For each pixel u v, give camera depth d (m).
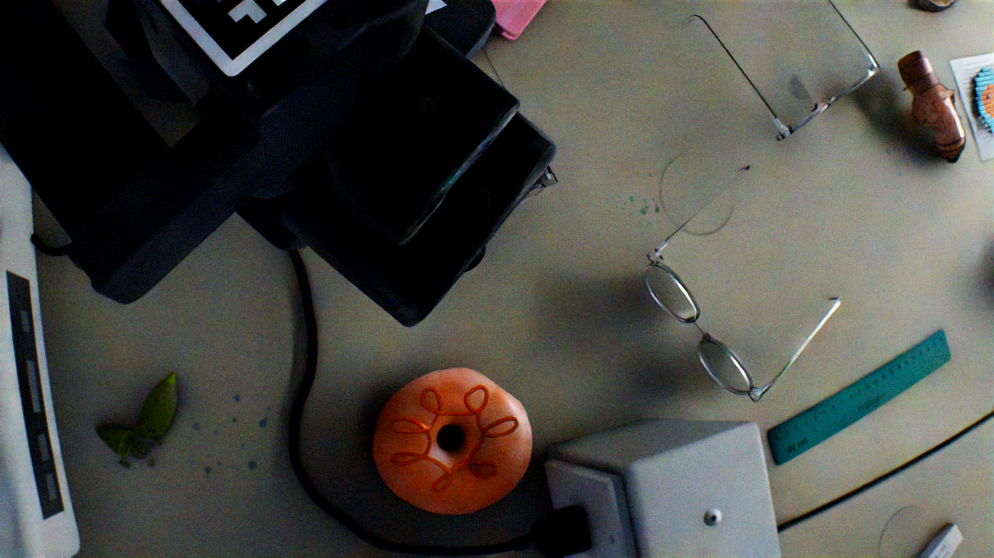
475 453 0.450
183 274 0.486
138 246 0.146
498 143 0.236
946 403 0.559
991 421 0.561
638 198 0.572
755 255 0.574
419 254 0.219
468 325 0.513
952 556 0.505
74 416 0.433
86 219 0.148
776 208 0.592
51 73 0.158
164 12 0.154
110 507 0.416
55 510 0.360
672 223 0.570
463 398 0.460
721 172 0.594
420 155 0.217
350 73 0.178
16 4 0.161
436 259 0.219
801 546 0.492
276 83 0.153
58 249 0.457
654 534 0.343
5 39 0.158
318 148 0.209
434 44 0.230
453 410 0.456
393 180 0.213
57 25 0.162
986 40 0.722
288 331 0.488
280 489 0.447
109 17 0.482
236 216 0.508
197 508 0.430
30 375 0.384
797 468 0.516
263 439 0.458
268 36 0.157
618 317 0.536
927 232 0.616
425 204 0.212
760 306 0.559
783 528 0.499
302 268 0.499
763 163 0.604
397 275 0.216
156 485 0.430
